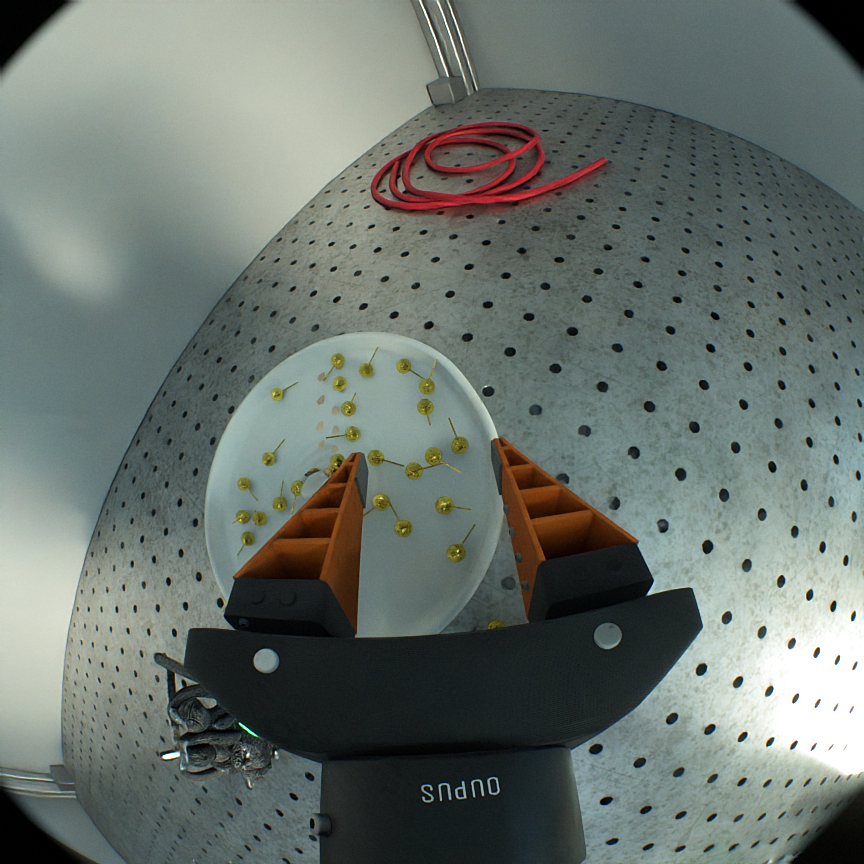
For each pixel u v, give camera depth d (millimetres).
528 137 272
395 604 151
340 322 234
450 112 352
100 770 132
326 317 240
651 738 99
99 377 216
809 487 115
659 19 144
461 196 242
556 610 76
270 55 185
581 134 268
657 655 52
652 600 63
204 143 201
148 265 219
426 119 356
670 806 74
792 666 84
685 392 156
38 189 97
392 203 269
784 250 164
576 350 181
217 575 169
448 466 170
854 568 85
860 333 122
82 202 139
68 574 214
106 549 229
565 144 264
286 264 284
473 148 292
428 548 158
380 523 168
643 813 78
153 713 157
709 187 204
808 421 126
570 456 162
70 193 125
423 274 231
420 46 299
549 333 189
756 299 160
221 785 127
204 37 123
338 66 246
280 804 118
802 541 108
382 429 187
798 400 132
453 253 232
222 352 262
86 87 74
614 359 174
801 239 162
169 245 227
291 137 265
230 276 294
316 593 81
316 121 275
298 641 64
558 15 210
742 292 165
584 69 278
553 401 174
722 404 148
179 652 172
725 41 113
